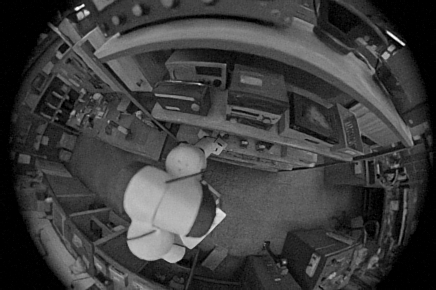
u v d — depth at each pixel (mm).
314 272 473
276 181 1459
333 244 627
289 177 1472
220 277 989
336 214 1227
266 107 309
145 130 757
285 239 1179
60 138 1260
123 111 741
